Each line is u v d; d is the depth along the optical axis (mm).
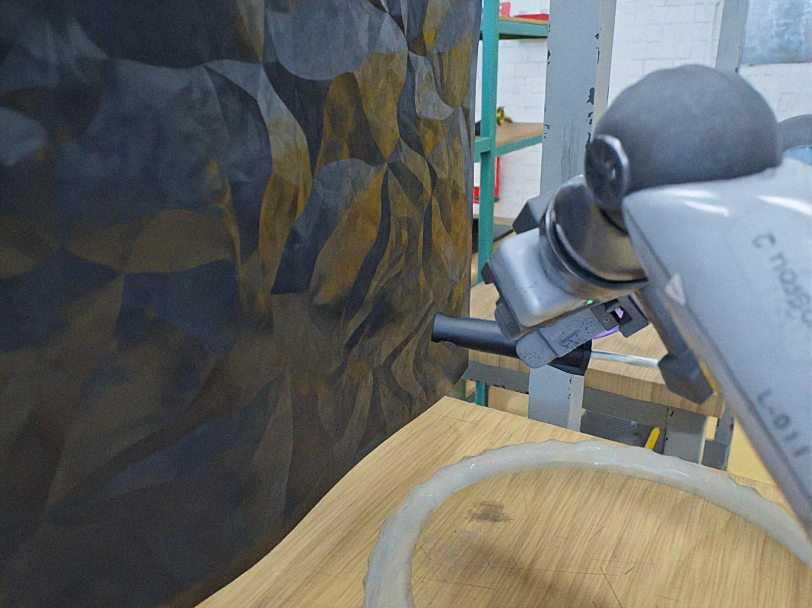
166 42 314
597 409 1008
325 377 480
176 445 366
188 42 323
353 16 433
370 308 519
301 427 460
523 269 364
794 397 204
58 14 271
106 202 307
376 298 523
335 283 472
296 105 403
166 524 373
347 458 528
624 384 946
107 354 322
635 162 254
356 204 477
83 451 318
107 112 298
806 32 2698
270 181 391
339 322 485
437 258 591
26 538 294
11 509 286
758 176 239
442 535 615
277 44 378
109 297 317
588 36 714
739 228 222
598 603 534
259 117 375
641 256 261
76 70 283
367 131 474
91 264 306
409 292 563
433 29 520
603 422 2170
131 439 343
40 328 288
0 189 264
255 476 420
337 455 513
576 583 555
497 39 1500
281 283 415
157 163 323
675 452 958
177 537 381
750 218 221
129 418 339
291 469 455
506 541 605
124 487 345
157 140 321
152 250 330
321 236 447
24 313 280
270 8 367
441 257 597
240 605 540
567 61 734
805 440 202
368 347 527
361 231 489
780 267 212
